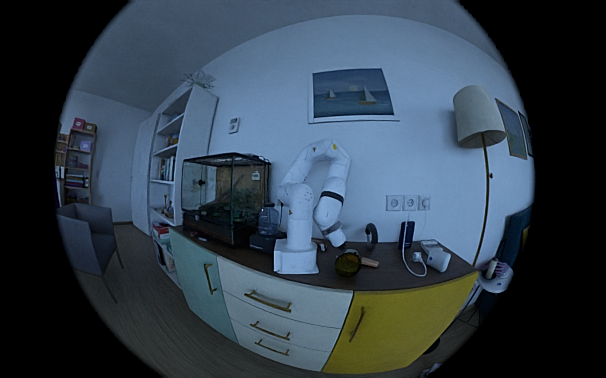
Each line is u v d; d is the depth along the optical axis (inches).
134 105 65.86
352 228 26.41
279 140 33.67
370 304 9.88
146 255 43.66
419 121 22.32
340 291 11.51
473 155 15.87
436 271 9.71
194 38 34.86
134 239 51.74
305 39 33.86
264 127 35.57
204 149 41.18
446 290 6.34
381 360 6.17
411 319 7.30
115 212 55.96
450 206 18.46
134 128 73.20
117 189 60.38
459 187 17.72
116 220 55.61
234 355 13.78
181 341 11.37
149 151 68.64
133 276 24.42
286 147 32.87
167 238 40.77
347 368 7.69
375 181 25.57
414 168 22.65
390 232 23.48
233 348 16.15
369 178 26.04
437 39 16.30
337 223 18.57
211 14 25.23
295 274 15.20
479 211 13.99
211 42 40.66
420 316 6.87
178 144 32.31
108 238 19.64
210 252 18.25
